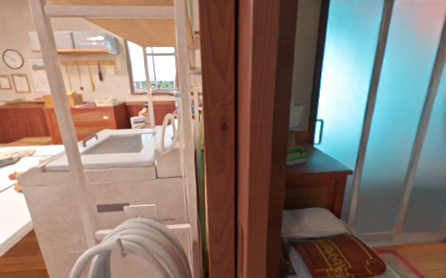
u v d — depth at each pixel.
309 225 0.700
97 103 2.786
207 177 0.382
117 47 2.975
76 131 2.812
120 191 0.804
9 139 3.188
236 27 0.400
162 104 3.243
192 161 0.545
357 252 0.539
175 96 0.740
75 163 0.519
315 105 1.254
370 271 0.519
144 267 0.914
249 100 0.274
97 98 3.060
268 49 0.257
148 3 0.501
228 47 0.324
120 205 0.819
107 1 0.484
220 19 0.312
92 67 3.018
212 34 0.316
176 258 0.530
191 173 0.554
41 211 0.799
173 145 0.762
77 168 0.524
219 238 0.422
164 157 0.782
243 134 0.322
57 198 0.790
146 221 0.537
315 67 1.198
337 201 0.916
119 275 0.914
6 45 2.849
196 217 0.594
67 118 0.490
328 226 0.695
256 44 0.254
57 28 2.846
